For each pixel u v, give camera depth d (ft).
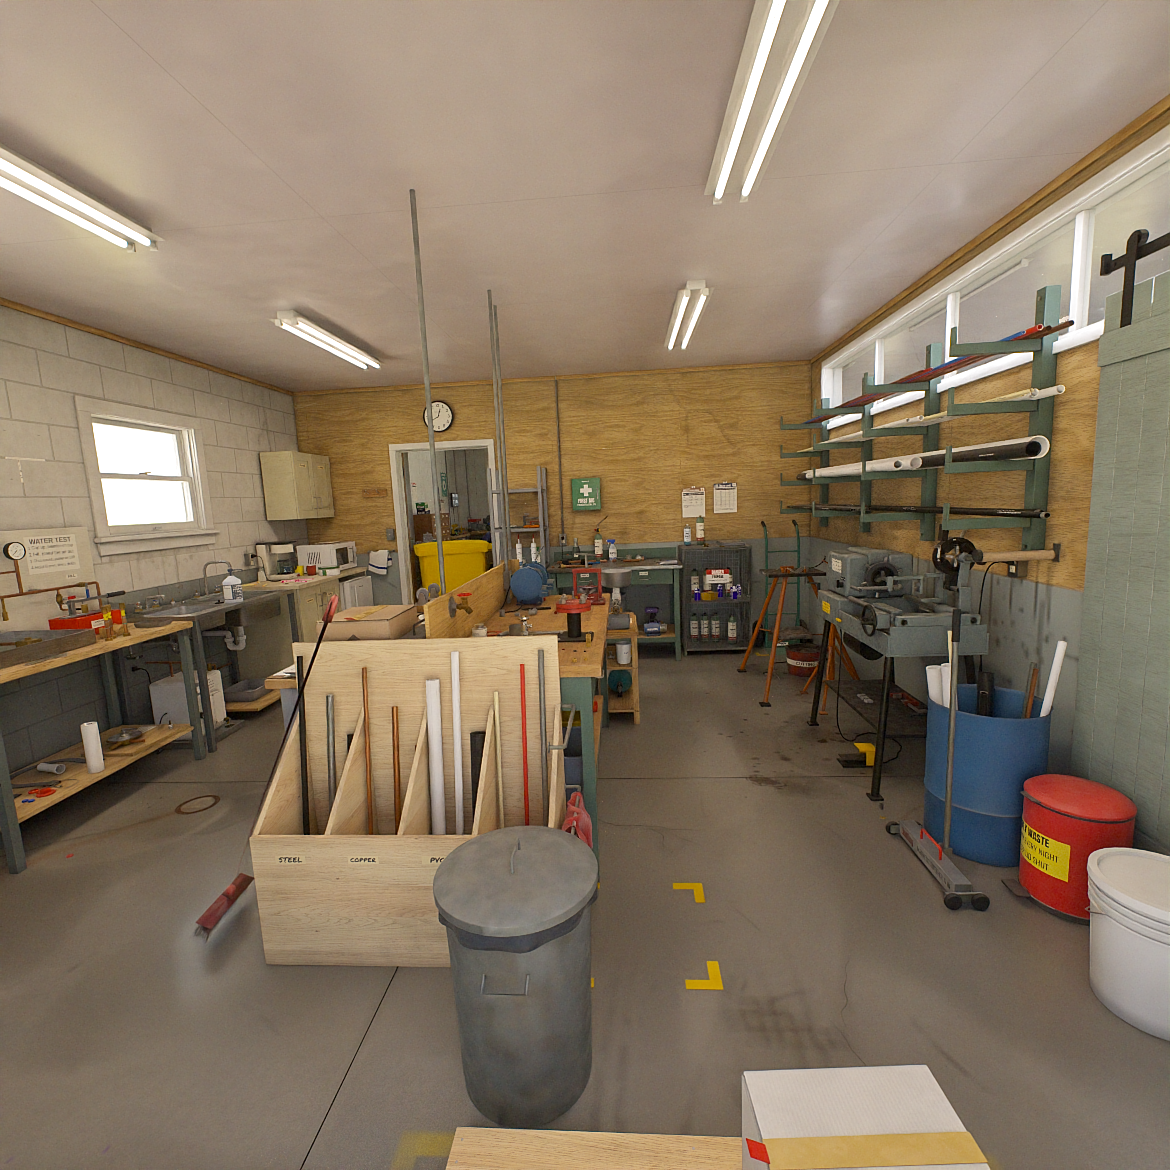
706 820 8.908
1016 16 5.044
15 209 7.396
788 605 19.098
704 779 10.194
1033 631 8.571
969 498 10.042
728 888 7.351
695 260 9.974
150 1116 4.864
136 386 13.055
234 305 11.115
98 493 11.956
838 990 5.783
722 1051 5.205
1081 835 6.377
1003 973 5.895
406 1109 4.827
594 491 18.700
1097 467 7.078
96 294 10.274
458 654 6.993
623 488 18.946
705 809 9.221
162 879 8.059
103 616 10.073
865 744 10.559
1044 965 5.970
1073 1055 5.026
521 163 6.894
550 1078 4.615
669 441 18.635
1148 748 6.512
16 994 6.194
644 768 10.710
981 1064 4.984
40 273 9.312
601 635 8.585
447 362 16.260
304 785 7.093
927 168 7.404
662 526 19.029
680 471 18.746
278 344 13.801
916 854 7.858
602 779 10.362
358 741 6.972
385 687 7.160
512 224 8.391
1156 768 6.421
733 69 5.522
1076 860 6.433
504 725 7.120
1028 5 4.933
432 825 6.949
